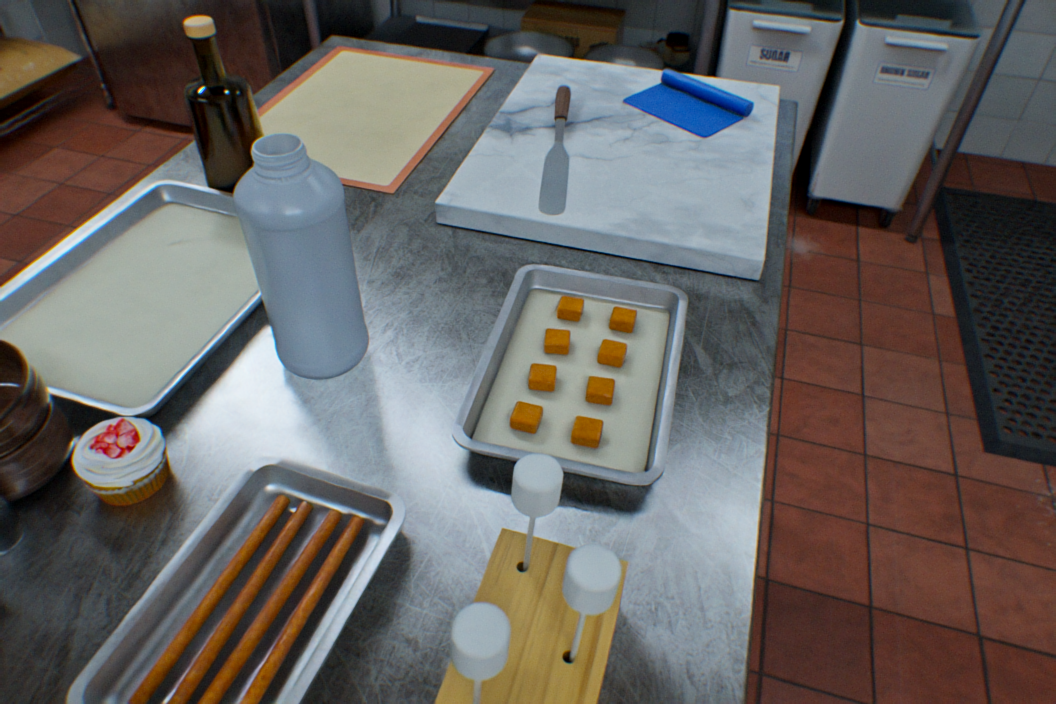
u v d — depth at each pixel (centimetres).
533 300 78.9
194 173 97.0
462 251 85.8
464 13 313.2
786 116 112.4
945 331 214.9
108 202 254.2
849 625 149.3
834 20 232.8
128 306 76.8
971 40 204.2
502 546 51.1
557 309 76.0
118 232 85.7
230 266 82.0
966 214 259.0
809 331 213.8
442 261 84.4
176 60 267.4
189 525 58.7
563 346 72.1
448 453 64.5
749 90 111.8
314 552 55.8
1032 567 159.7
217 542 56.7
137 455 58.3
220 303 77.5
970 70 272.9
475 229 88.8
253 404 68.1
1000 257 240.4
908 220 256.7
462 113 110.9
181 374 67.2
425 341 74.7
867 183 240.0
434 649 51.9
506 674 44.8
